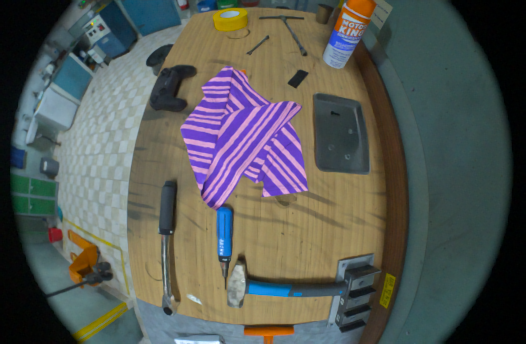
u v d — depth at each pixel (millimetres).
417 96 205
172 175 327
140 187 320
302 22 454
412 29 147
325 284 265
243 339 246
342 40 293
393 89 294
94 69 1531
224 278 272
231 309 268
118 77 1499
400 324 151
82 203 1130
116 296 854
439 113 156
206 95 354
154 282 272
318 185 327
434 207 173
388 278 244
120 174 1219
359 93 381
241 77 362
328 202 320
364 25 223
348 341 233
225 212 283
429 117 184
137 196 315
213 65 391
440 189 163
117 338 467
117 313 662
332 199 321
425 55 147
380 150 346
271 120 347
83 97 1469
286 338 247
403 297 189
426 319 89
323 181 329
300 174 329
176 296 268
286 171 330
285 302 274
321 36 434
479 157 77
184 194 320
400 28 179
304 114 360
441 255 128
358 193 324
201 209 314
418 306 127
